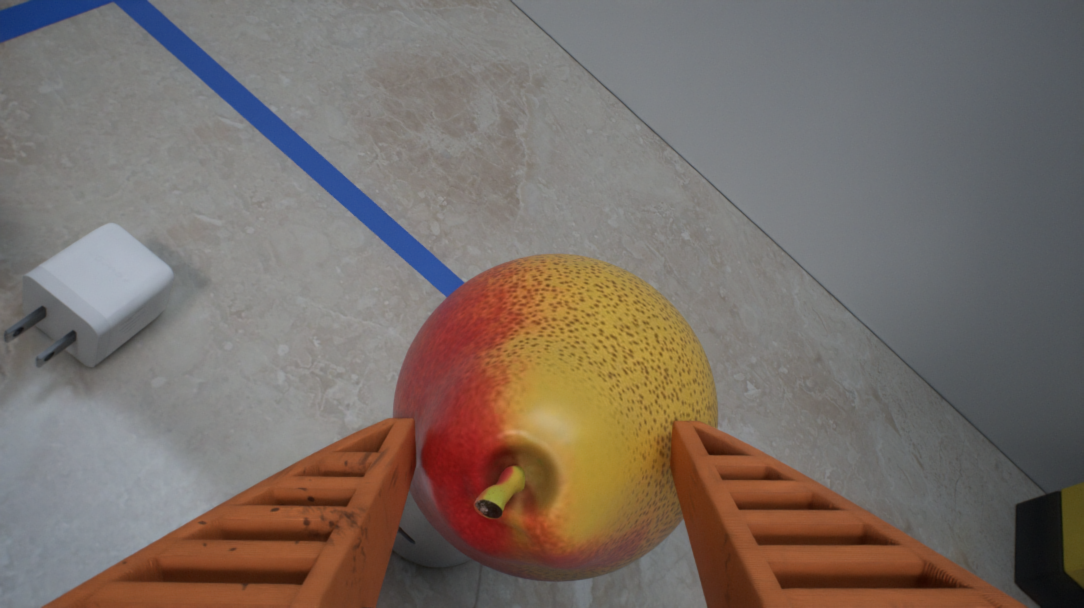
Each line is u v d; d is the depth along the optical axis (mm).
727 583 93
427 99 426
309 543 90
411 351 157
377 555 104
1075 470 531
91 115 316
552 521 115
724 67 478
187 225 313
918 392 533
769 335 478
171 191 317
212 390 285
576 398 121
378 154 387
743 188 521
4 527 232
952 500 490
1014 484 537
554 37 518
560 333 135
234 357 296
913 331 525
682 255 473
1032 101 411
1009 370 510
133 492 255
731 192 527
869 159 470
